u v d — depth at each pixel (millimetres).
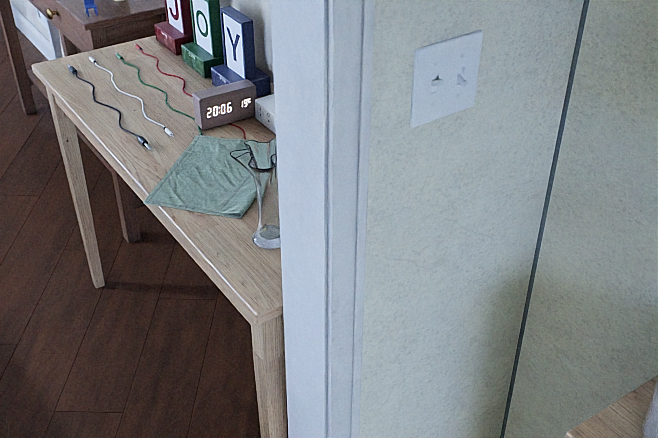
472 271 1386
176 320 2476
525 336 1576
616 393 1416
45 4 2666
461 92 1136
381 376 1386
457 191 1252
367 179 1097
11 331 2440
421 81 1080
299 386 1397
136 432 2129
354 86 1007
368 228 1175
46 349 2378
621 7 1148
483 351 1543
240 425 2146
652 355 1316
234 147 1808
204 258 1504
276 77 1091
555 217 1396
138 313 2503
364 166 1081
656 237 1230
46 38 3945
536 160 1331
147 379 2280
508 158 1285
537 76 1224
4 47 4120
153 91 2051
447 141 1179
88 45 2406
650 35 1123
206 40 2116
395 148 1124
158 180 1715
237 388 2252
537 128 1289
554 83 1256
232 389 2249
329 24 948
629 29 1148
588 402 1486
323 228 1123
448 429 1616
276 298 1407
